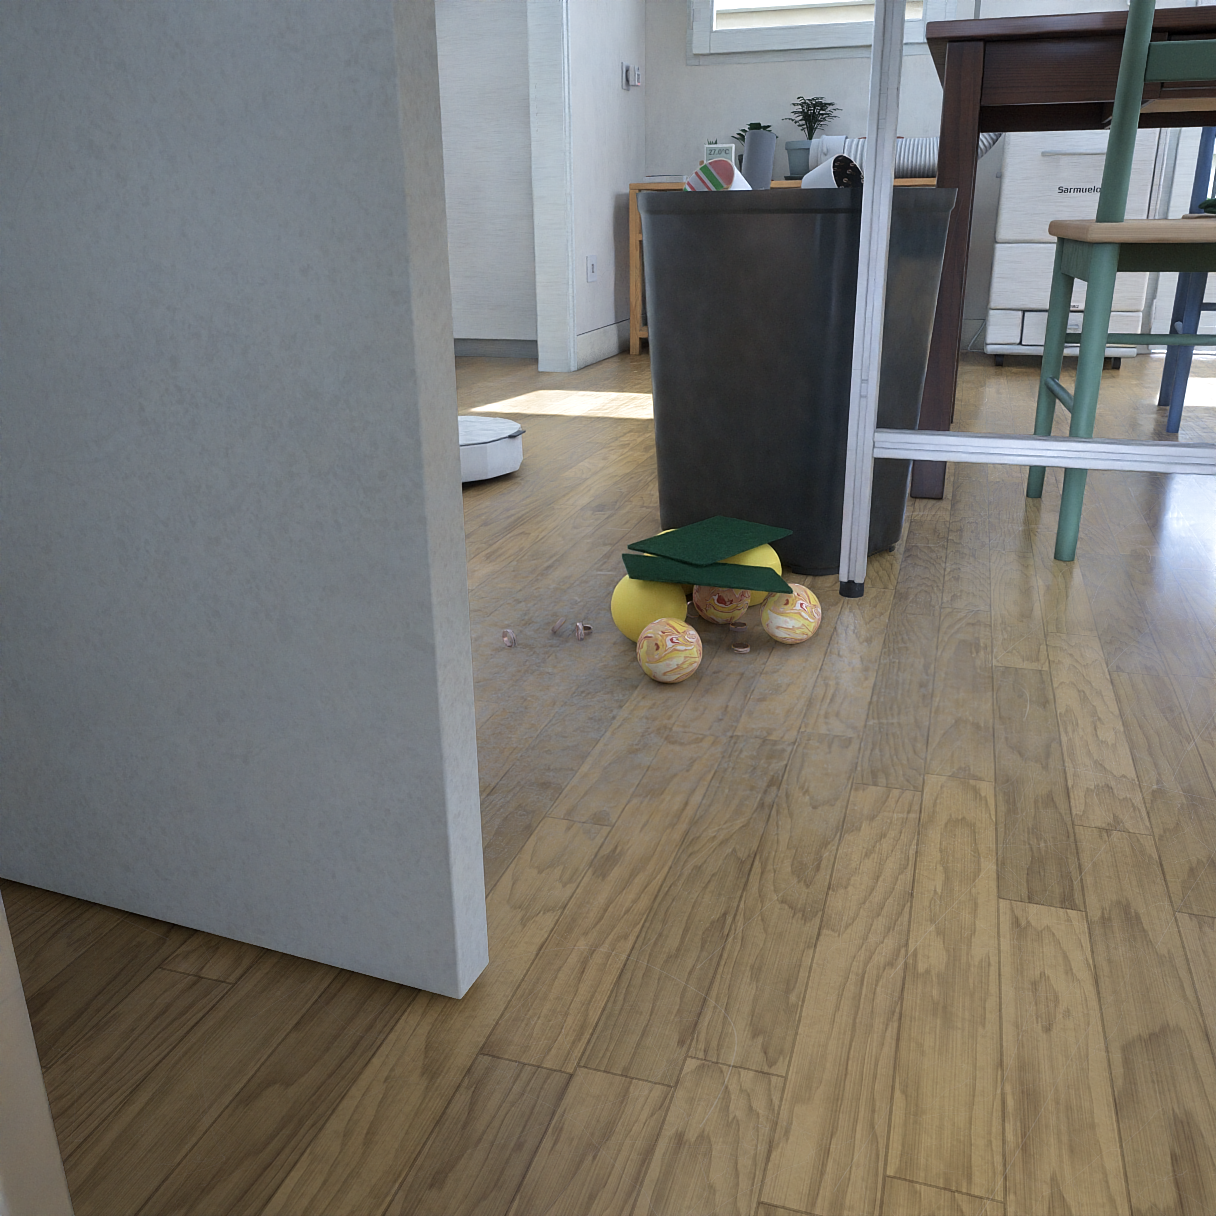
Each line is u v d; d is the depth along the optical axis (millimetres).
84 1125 620
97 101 589
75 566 704
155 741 729
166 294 612
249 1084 648
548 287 3417
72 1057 670
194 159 578
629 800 955
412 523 601
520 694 1167
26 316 654
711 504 1599
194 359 619
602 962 750
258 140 561
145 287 616
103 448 664
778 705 1135
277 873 726
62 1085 649
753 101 3885
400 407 581
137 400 643
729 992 720
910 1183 578
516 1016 700
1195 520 1782
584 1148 601
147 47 568
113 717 736
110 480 670
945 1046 672
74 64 587
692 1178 582
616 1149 600
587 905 812
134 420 649
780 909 804
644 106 3991
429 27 544
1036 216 3318
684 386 1570
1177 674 1199
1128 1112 621
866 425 1368
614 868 857
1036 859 863
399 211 546
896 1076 649
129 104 582
